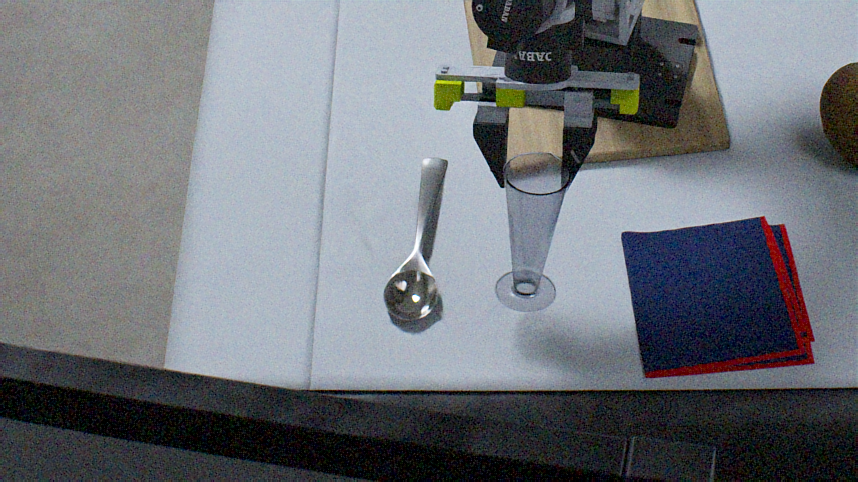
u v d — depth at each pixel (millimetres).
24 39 3222
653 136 1909
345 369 1744
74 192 3003
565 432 754
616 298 1795
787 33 2021
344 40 2014
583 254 1830
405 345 1761
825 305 1789
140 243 2938
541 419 1719
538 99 1690
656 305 1784
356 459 762
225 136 1931
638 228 1850
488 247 1835
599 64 1913
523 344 1762
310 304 1790
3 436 811
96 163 3043
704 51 1985
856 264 1821
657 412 1722
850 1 2052
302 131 1931
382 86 1972
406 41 2013
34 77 3165
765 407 1724
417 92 1966
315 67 1989
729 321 1772
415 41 2013
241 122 1941
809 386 1731
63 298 2867
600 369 1744
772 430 1717
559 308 1788
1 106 3122
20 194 3000
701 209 1866
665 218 1858
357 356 1753
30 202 2989
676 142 1904
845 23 2030
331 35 2019
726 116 1945
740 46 2009
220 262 1825
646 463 743
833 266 1819
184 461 798
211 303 1793
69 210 2979
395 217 1859
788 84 1973
